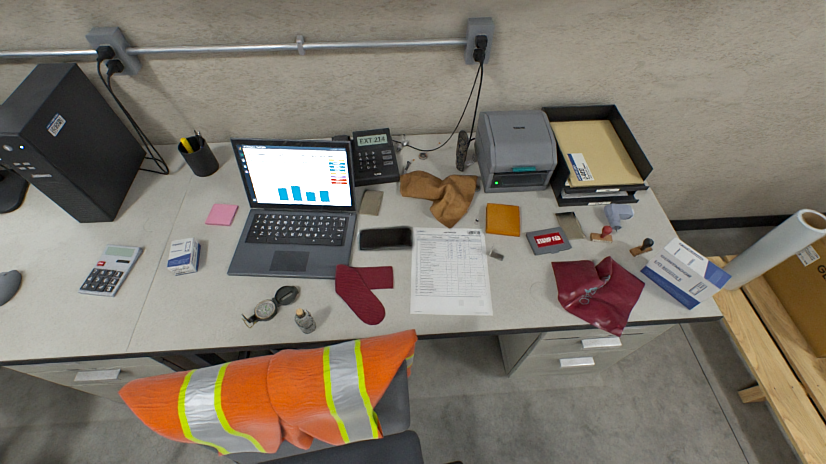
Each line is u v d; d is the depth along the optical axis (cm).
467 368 161.6
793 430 136.1
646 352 166.1
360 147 126.5
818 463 130.2
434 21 105.0
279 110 125.4
